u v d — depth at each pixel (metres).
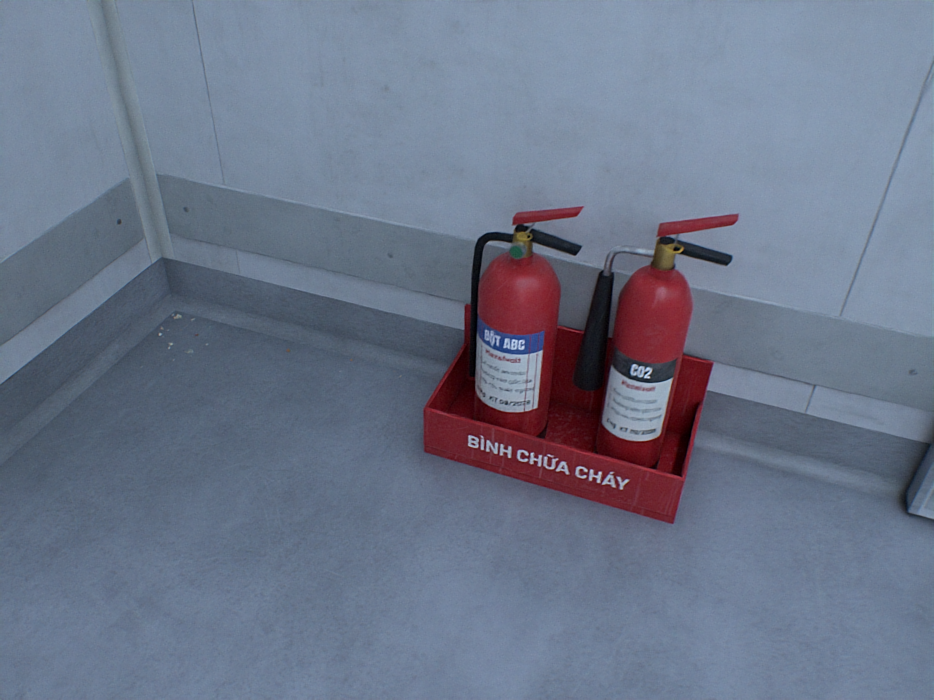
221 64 1.495
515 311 1.331
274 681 1.192
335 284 1.704
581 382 1.415
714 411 1.540
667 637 1.257
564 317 1.535
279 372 1.725
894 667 1.225
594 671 1.212
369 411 1.637
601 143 1.321
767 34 1.144
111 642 1.237
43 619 1.265
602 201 1.379
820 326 1.360
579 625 1.271
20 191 1.444
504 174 1.416
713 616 1.287
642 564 1.361
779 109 1.195
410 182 1.494
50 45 1.431
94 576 1.327
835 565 1.366
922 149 1.157
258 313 1.833
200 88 1.542
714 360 1.471
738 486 1.498
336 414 1.629
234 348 1.784
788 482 1.507
